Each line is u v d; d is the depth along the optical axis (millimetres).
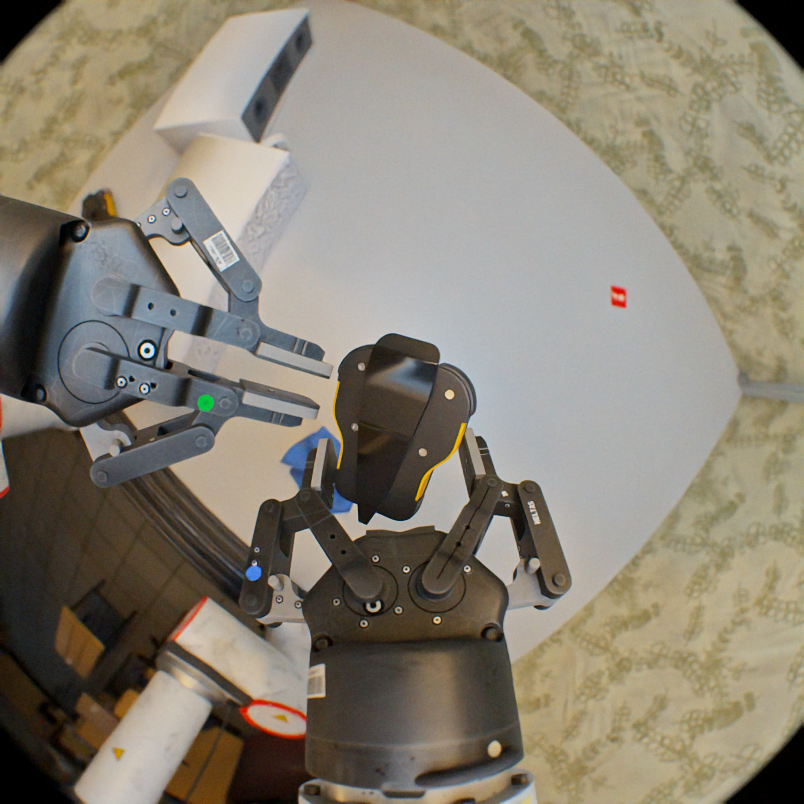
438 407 164
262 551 126
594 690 390
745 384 521
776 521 305
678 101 243
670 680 288
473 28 372
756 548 317
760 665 164
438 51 449
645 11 139
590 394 532
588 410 535
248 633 375
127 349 93
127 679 1477
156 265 93
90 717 697
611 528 563
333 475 183
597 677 410
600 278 511
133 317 88
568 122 464
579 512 555
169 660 265
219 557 540
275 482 530
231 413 123
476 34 385
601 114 388
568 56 317
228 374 509
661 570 487
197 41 357
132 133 439
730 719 138
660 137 331
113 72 269
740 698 152
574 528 558
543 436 536
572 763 277
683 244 477
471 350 518
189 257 376
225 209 371
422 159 481
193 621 319
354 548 123
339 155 476
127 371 90
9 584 1375
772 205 227
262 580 115
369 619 104
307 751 59
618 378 531
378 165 480
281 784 1682
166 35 284
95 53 192
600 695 371
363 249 496
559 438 538
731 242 361
